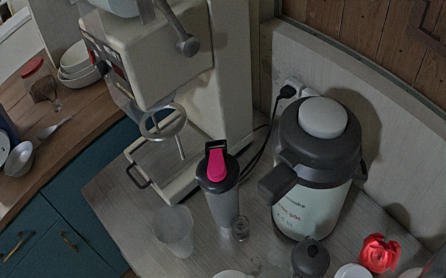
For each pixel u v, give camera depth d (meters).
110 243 1.411
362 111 0.691
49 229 1.049
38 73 1.111
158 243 0.819
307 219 0.697
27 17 1.716
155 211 0.857
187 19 0.480
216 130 0.834
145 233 0.831
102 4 0.408
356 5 0.578
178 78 0.569
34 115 0.981
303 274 0.612
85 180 1.066
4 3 2.441
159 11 0.469
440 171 0.624
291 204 0.671
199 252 0.810
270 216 0.851
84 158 1.000
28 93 0.971
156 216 0.851
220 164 0.646
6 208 0.811
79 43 0.996
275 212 0.774
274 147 0.599
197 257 0.805
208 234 0.830
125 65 0.470
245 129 0.870
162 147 0.870
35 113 0.986
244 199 0.871
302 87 0.772
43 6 0.823
